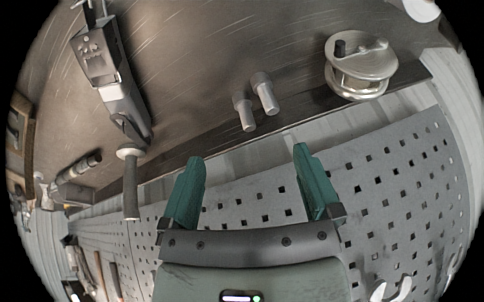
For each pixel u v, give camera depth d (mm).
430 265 84
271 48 161
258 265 55
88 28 53
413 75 172
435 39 118
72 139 179
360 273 142
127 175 252
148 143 216
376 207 163
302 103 249
